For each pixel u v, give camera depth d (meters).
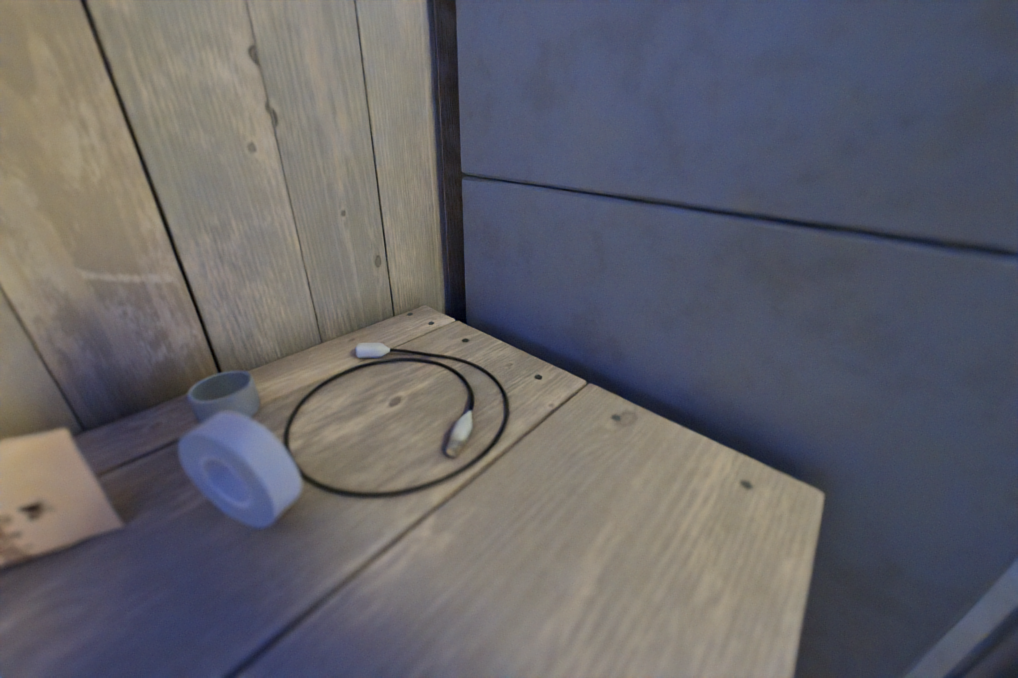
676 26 0.279
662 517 0.256
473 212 0.475
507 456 0.300
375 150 0.430
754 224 0.286
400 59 0.420
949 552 0.271
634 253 0.354
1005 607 0.268
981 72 0.199
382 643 0.191
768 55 0.251
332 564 0.225
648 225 0.338
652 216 0.333
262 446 0.221
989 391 0.233
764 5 0.245
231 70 0.319
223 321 0.370
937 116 0.213
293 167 0.374
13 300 0.270
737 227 0.293
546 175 0.390
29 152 0.256
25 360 0.283
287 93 0.352
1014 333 0.220
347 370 0.391
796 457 0.318
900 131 0.224
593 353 0.422
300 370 0.395
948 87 0.207
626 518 0.255
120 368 0.324
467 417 0.323
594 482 0.280
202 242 0.339
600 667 0.185
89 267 0.292
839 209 0.252
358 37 0.382
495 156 0.425
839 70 0.232
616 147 0.334
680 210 0.318
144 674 0.179
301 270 0.409
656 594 0.214
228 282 0.363
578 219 0.381
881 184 0.236
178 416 0.331
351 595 0.210
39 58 0.248
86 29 0.258
